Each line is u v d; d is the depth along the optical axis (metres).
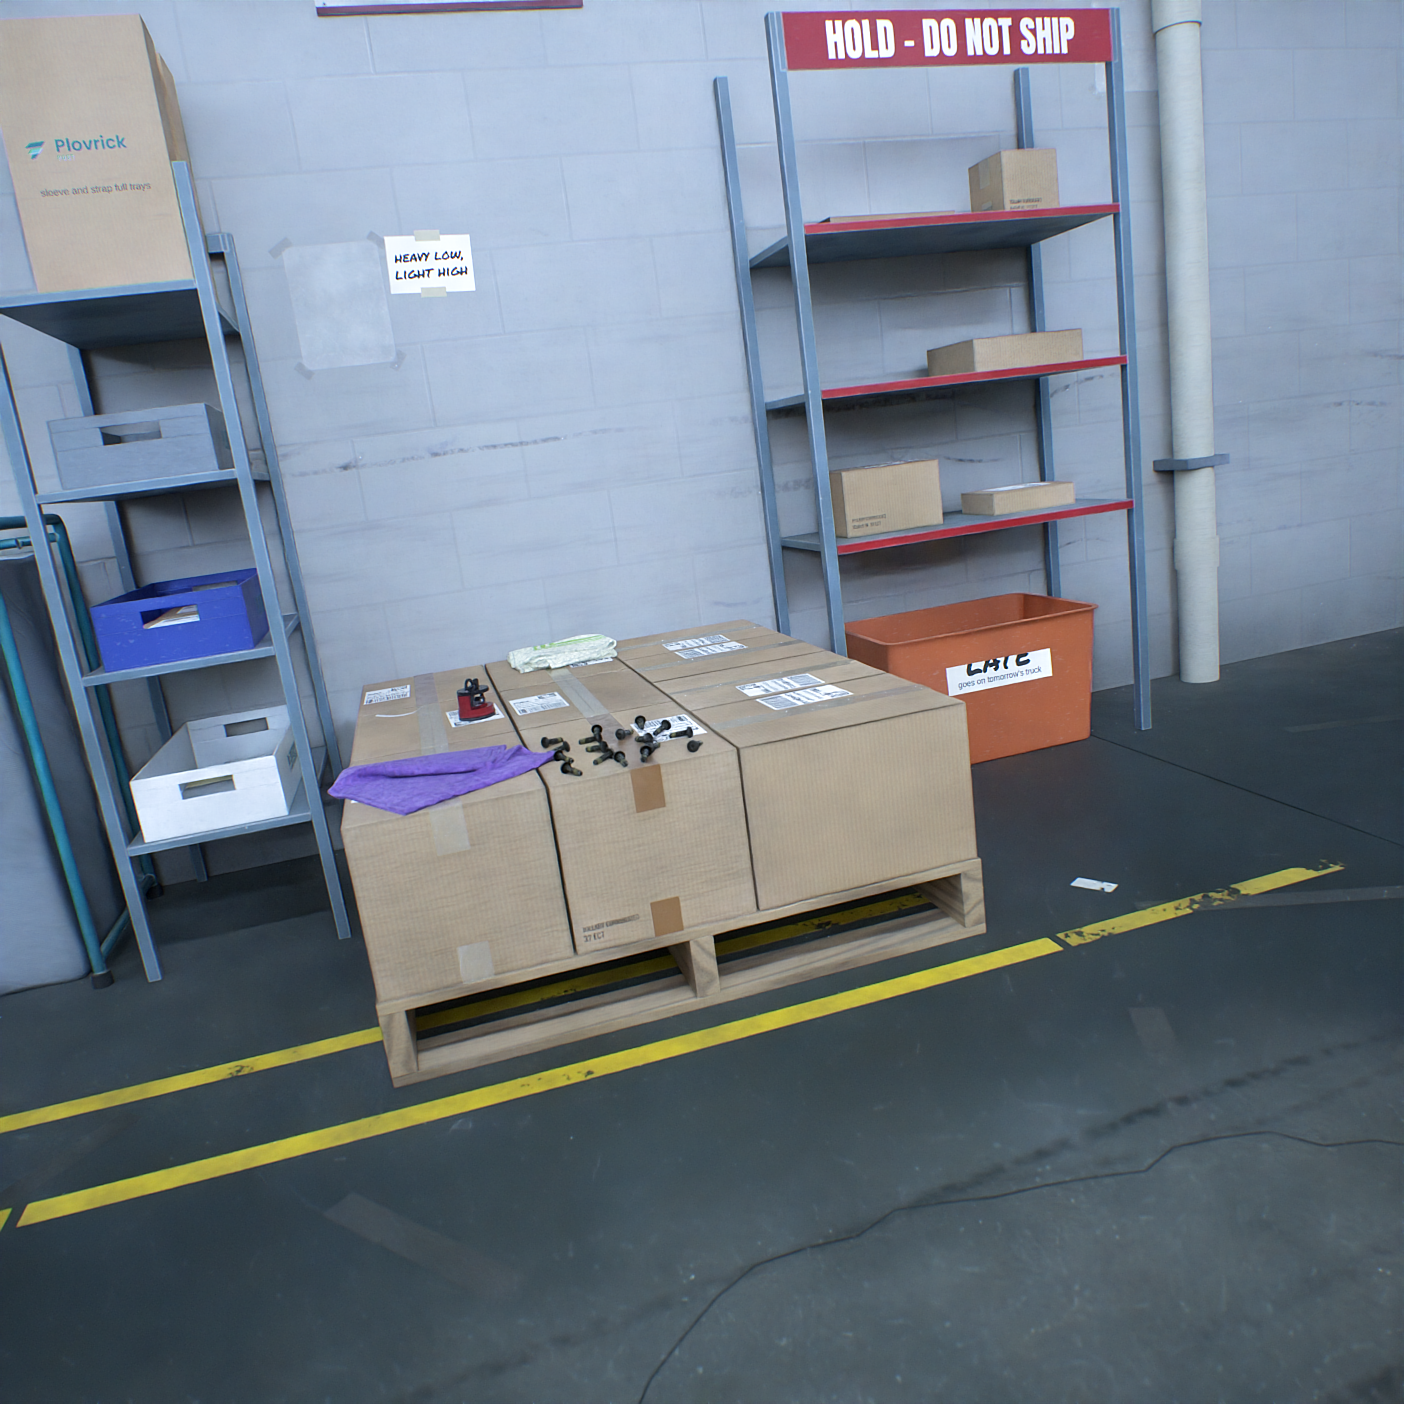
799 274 2.404
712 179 2.729
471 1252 1.261
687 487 2.858
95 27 1.981
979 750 2.788
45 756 2.021
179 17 2.338
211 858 2.689
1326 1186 1.184
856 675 2.085
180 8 2.336
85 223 2.035
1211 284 3.193
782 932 1.987
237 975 2.098
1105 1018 1.573
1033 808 2.436
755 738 1.735
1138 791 2.454
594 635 2.737
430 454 2.661
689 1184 1.333
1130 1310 1.058
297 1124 1.567
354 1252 1.284
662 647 2.658
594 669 2.490
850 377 2.929
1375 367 3.419
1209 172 3.123
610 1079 1.584
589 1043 1.691
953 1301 1.100
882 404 2.969
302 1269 1.265
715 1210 1.281
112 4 2.298
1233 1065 1.422
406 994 1.616
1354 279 3.335
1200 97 2.920
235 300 2.445
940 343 2.985
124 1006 2.023
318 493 2.604
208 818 2.105
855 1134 1.388
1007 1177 1.271
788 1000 1.744
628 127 2.649
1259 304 3.253
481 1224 1.307
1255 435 3.335
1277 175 3.189
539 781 1.653
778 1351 1.067
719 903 1.735
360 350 2.572
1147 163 3.062
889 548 3.054
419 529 2.686
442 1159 1.444
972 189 2.756
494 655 2.796
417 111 2.510
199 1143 1.548
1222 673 3.354
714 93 2.691
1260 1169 1.225
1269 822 2.186
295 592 2.598
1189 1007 1.571
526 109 2.576
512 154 2.586
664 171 2.693
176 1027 1.914
